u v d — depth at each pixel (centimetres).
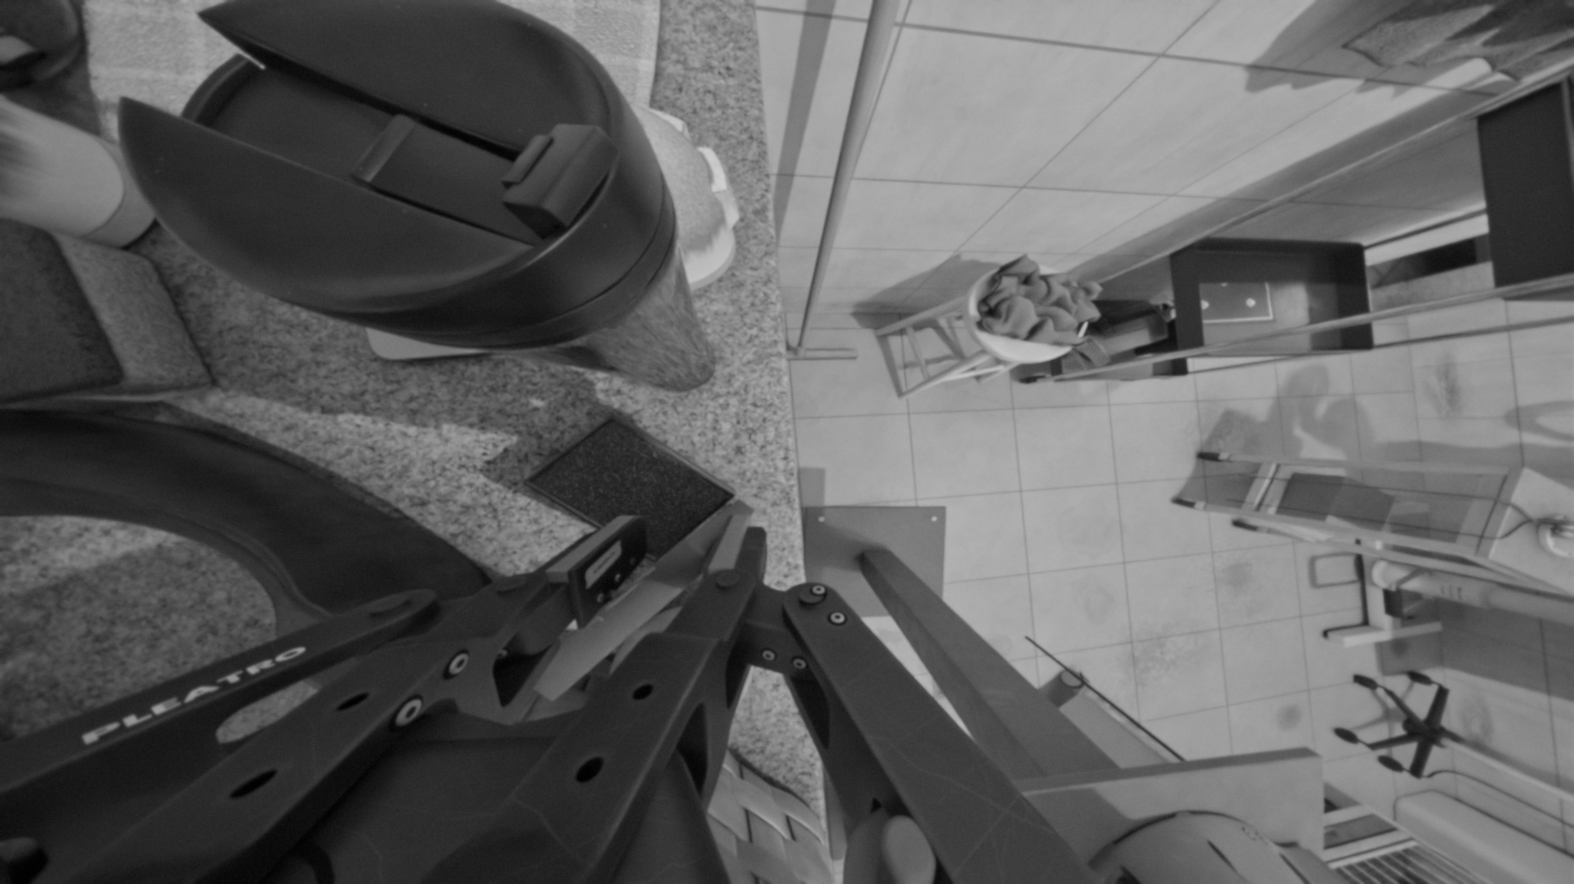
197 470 13.6
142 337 15.2
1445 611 144.2
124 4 16.3
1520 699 130.9
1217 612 131.1
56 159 14.2
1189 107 43.3
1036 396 122.8
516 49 5.0
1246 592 133.1
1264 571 134.4
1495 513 75.0
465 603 6.6
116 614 16.1
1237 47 36.4
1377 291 143.3
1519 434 127.1
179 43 16.6
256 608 16.9
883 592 90.9
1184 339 73.9
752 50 20.8
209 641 16.6
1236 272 77.5
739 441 20.2
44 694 15.7
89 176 14.9
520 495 18.6
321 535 14.0
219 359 16.9
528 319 5.3
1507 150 41.2
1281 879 26.7
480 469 18.3
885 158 49.2
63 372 13.6
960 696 54.9
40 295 13.5
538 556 18.6
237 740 5.4
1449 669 144.4
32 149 13.8
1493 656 135.2
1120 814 29.4
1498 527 73.9
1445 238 81.8
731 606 6.6
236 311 17.0
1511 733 133.0
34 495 11.1
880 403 115.0
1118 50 36.2
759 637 6.7
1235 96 42.1
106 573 16.1
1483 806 139.7
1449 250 151.8
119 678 16.1
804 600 6.6
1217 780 30.8
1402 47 32.3
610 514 18.1
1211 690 129.9
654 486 18.4
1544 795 128.1
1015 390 121.8
